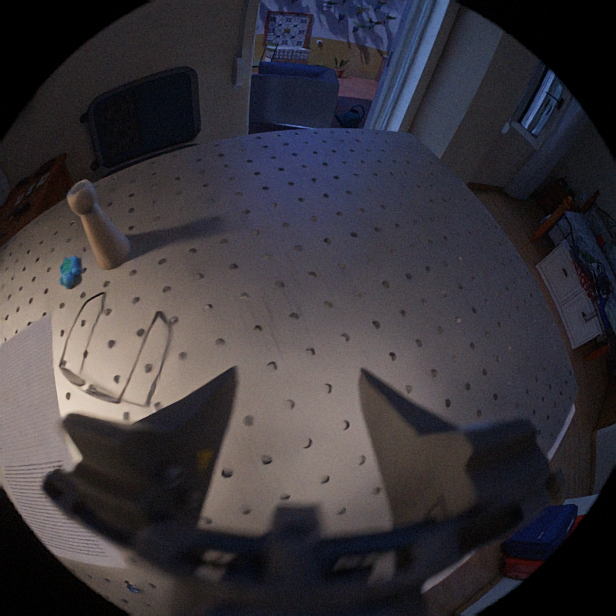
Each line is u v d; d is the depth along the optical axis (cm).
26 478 15.1
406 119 129.8
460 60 69.1
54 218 36.1
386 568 21.1
